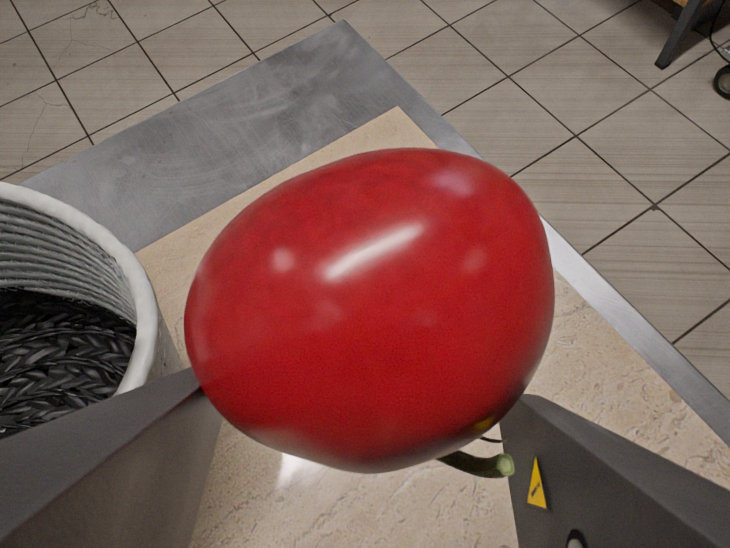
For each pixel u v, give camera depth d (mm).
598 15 1832
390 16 1895
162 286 449
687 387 389
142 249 466
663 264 1412
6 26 1998
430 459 86
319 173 89
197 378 94
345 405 75
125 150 520
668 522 59
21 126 1772
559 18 1838
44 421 399
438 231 74
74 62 1891
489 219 79
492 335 77
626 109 1647
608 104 1660
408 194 78
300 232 77
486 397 80
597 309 419
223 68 1836
